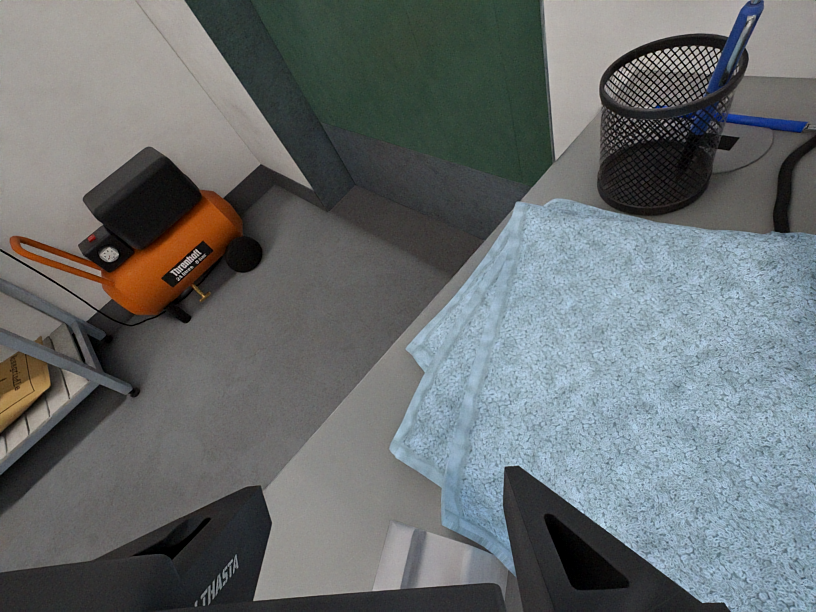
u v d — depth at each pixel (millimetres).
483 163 1040
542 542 95
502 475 252
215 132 1751
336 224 1683
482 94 863
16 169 1402
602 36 448
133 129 1559
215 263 1842
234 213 1620
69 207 1534
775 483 201
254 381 1384
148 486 1305
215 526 95
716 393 228
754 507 199
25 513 1429
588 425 242
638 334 261
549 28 481
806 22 342
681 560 196
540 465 243
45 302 1593
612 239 296
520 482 111
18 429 1400
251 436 1268
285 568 292
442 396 293
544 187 399
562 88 528
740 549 193
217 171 1826
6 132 1352
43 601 68
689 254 270
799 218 298
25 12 1276
